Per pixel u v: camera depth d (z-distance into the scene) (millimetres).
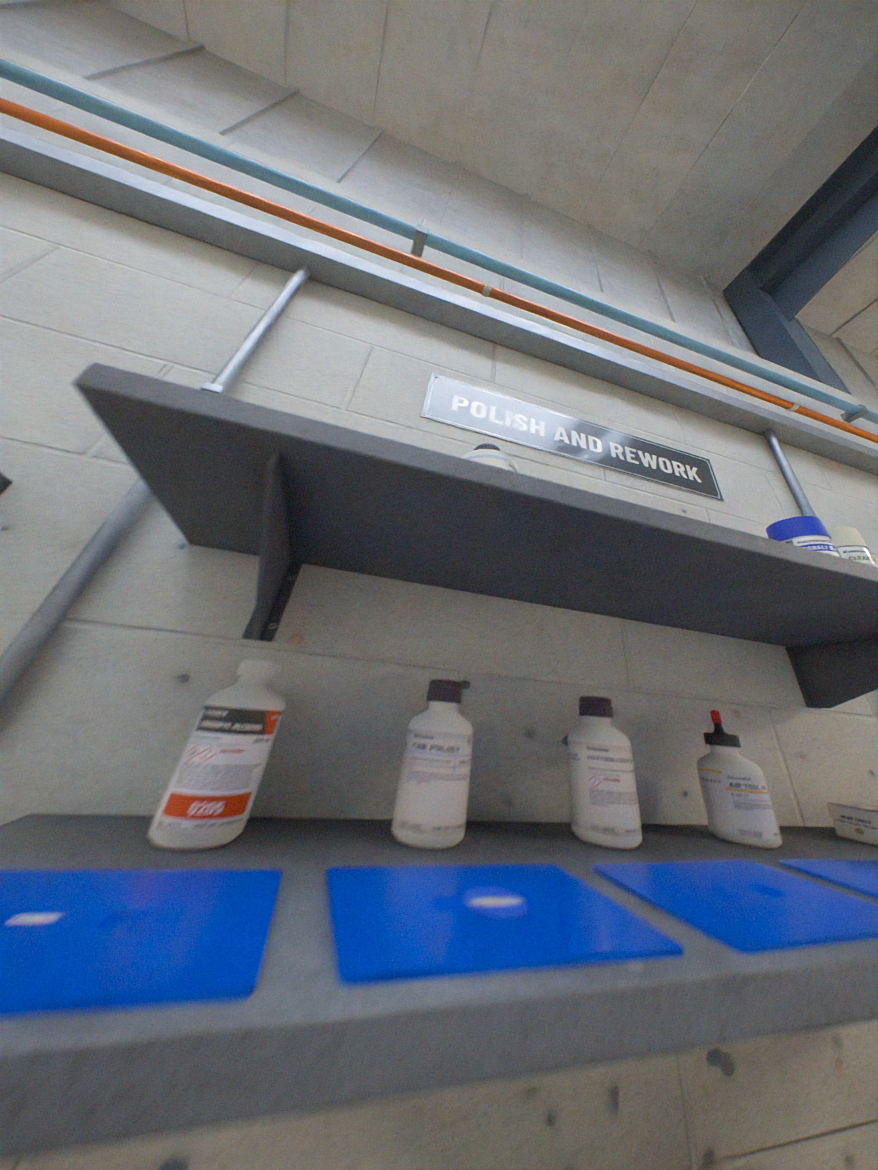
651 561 341
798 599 400
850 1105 335
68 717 302
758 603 422
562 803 384
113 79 1068
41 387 430
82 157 578
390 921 167
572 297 918
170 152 753
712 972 155
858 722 568
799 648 590
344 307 680
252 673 294
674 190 1655
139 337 507
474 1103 269
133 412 213
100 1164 215
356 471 248
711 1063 320
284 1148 236
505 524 299
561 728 422
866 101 1416
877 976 174
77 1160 213
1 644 311
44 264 518
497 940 160
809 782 489
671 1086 305
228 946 141
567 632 487
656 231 1782
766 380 1090
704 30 1298
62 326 478
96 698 313
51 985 116
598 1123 283
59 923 146
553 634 479
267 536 270
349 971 133
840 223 1480
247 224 626
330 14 1304
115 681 322
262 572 294
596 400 791
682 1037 141
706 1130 299
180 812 236
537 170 1620
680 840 345
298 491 278
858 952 180
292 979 131
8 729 288
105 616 343
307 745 342
